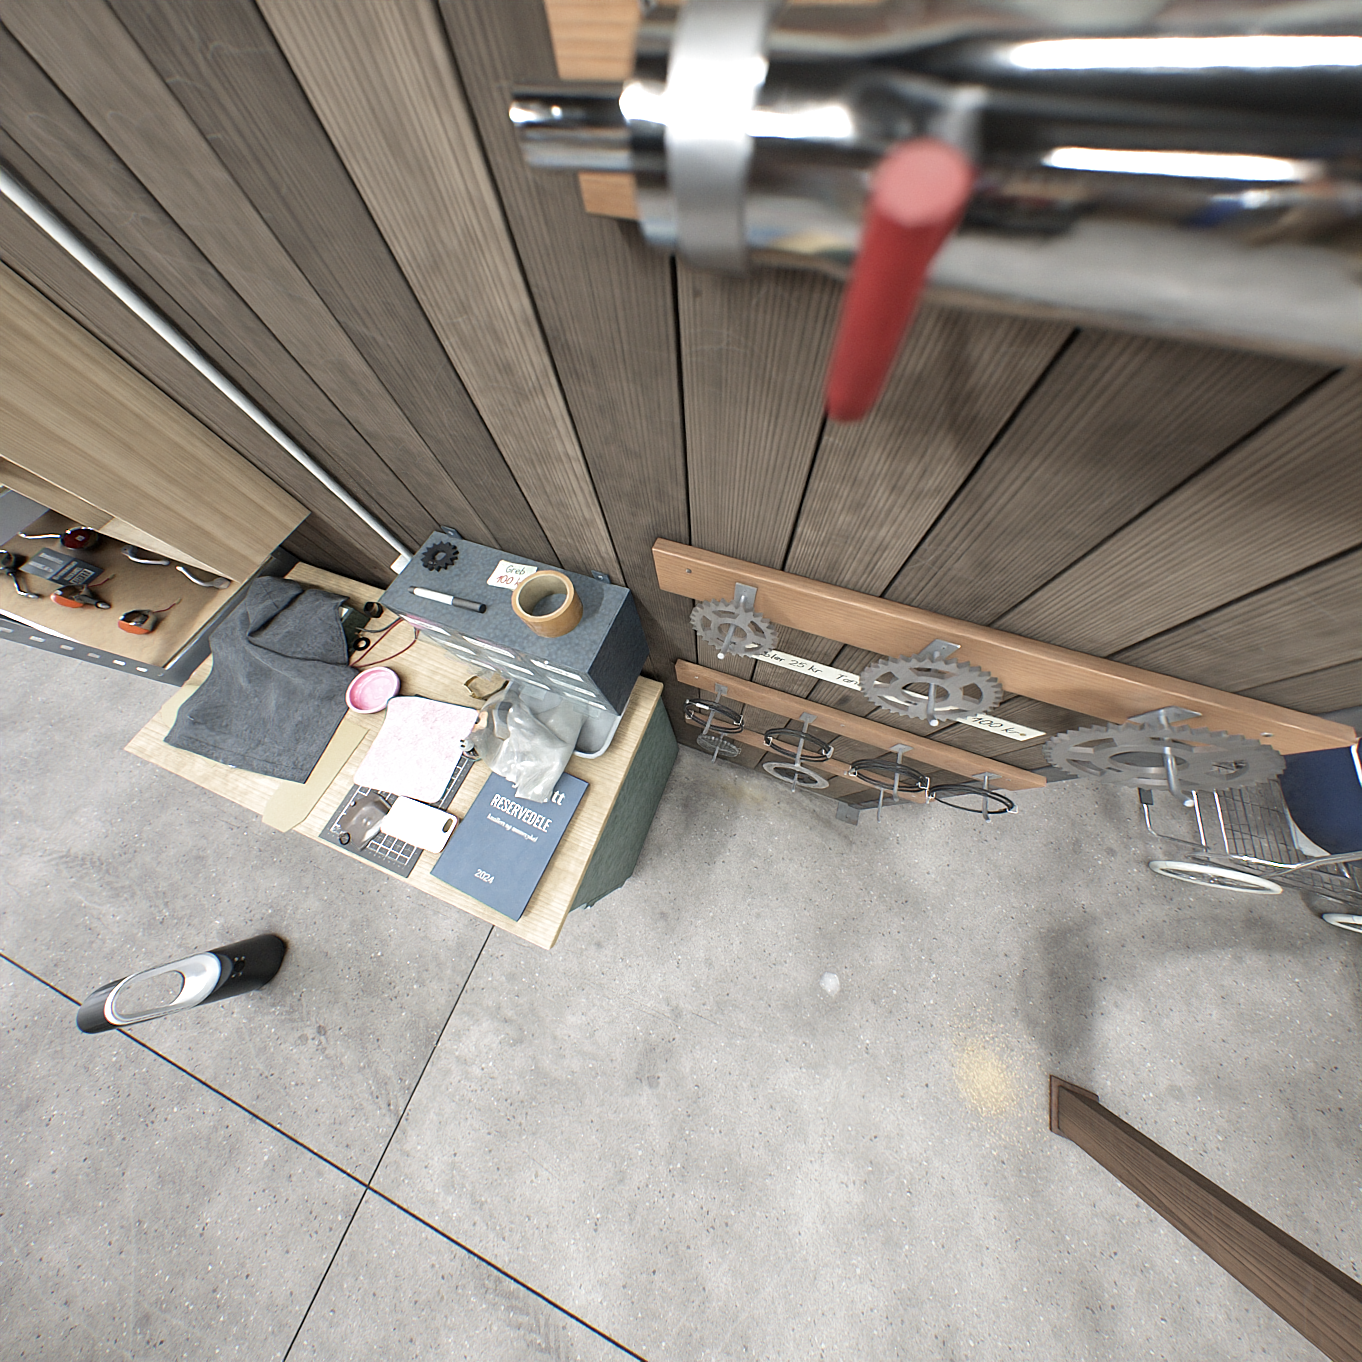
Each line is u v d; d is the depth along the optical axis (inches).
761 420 12.64
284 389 19.75
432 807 33.90
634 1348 44.23
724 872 63.24
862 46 3.06
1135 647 15.59
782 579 18.51
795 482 14.24
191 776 36.02
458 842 32.32
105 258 16.17
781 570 19.75
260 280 14.59
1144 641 15.25
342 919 61.78
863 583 17.72
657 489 16.94
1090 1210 47.66
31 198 14.39
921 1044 54.20
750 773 69.42
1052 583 14.32
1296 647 13.17
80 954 60.67
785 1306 45.20
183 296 16.55
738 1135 50.97
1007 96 2.86
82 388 21.42
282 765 36.07
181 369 21.33
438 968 58.93
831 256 3.99
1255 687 15.37
